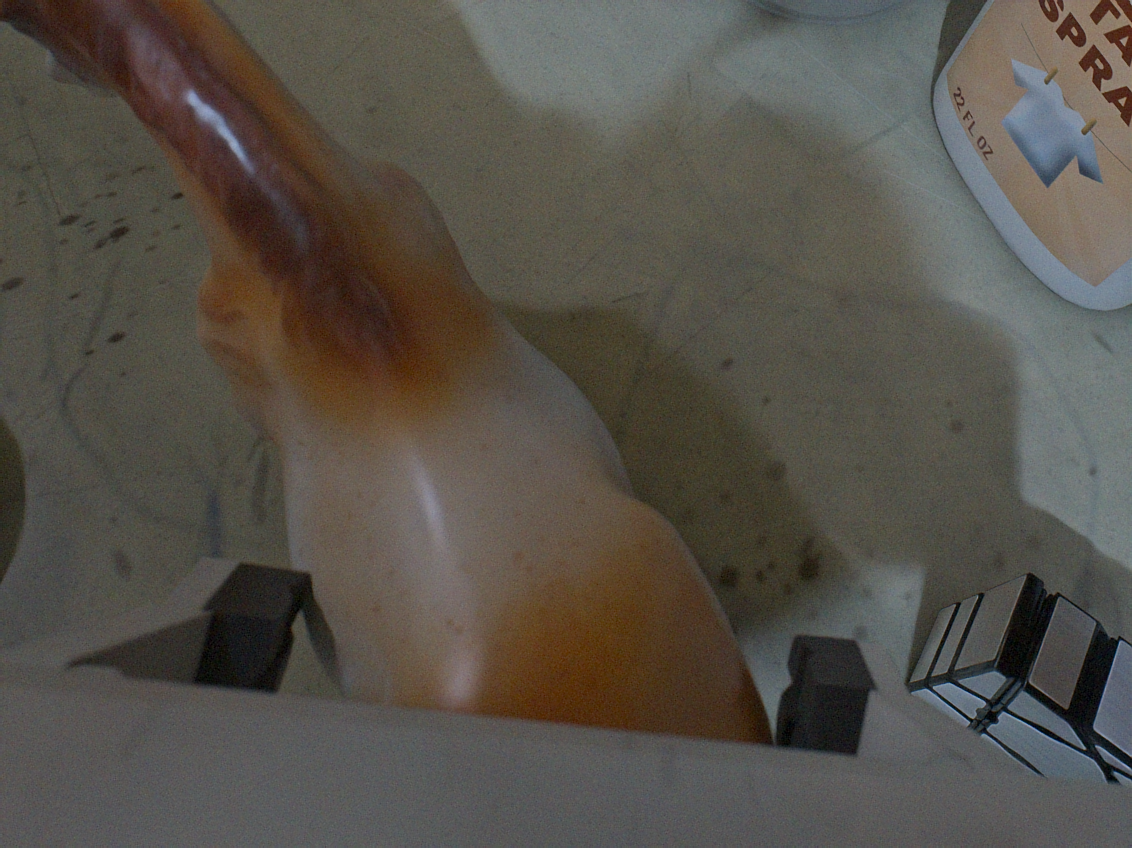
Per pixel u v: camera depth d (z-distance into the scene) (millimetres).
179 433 250
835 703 153
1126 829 118
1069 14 282
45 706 100
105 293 263
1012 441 304
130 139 287
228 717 104
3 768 91
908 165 350
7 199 270
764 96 350
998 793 119
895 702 151
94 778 92
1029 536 289
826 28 375
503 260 295
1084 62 282
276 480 250
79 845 85
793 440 287
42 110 285
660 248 309
